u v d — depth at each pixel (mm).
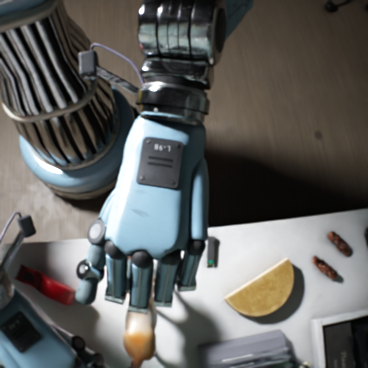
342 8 1854
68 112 932
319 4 1849
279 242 656
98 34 1706
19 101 852
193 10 267
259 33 1747
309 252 652
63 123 1007
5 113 1556
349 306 622
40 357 357
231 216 1452
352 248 657
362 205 1487
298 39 1750
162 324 604
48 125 998
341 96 1654
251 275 636
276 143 1558
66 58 799
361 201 1493
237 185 1492
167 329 602
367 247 657
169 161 285
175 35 277
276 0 1834
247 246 652
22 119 906
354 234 665
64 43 759
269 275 608
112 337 593
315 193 1495
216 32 278
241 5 428
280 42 1736
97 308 608
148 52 298
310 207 1475
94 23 1729
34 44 698
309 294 628
